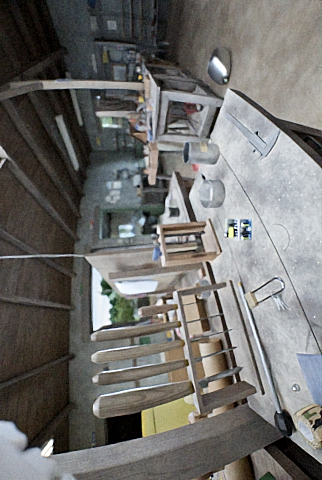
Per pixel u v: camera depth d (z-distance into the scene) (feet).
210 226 1.887
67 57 10.210
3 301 4.953
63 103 11.165
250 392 1.141
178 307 1.506
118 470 0.908
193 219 2.639
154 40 9.845
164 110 4.944
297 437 0.792
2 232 4.974
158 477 0.912
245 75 3.816
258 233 1.164
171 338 9.260
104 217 20.361
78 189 13.669
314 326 0.744
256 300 1.215
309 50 2.211
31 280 6.668
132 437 10.394
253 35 3.242
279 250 0.977
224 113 1.350
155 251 1.653
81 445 6.435
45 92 8.526
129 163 17.935
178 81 5.427
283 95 2.913
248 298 1.272
